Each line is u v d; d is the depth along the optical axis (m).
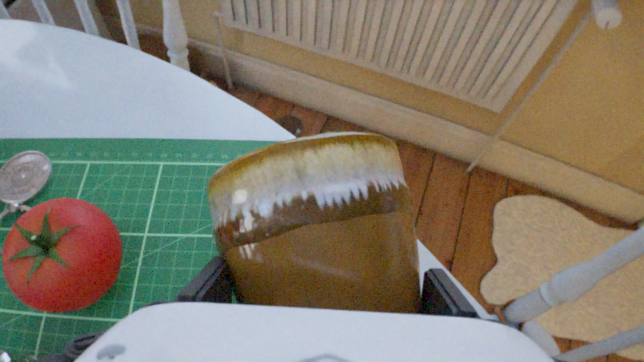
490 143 0.996
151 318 0.075
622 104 0.782
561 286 0.382
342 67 1.040
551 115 0.898
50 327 0.174
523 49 0.716
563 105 0.858
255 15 0.909
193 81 0.265
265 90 1.233
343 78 1.075
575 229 1.053
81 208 0.164
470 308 0.111
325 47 0.917
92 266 0.155
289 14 0.876
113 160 0.225
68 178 0.217
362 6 0.778
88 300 0.159
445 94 0.982
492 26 0.702
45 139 0.230
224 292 0.139
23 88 0.254
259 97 1.239
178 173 0.224
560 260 1.000
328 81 1.104
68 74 0.263
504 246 1.013
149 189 0.217
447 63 0.822
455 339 0.072
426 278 0.143
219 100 0.258
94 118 0.244
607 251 0.334
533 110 0.909
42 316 0.176
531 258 0.999
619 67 0.713
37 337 0.170
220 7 1.010
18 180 0.210
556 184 1.079
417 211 1.061
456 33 0.754
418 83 0.911
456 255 1.001
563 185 1.070
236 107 0.256
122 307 0.182
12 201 0.202
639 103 0.758
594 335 0.898
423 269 0.206
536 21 0.655
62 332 0.173
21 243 0.150
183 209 0.212
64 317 0.177
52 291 0.146
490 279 0.962
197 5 1.033
